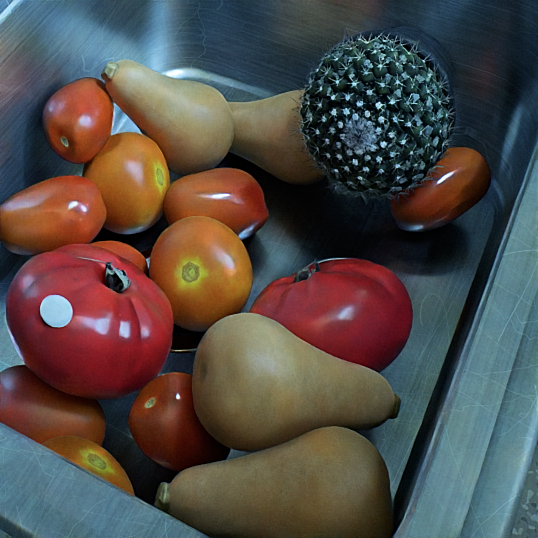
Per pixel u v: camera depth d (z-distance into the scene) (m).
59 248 0.666
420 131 0.681
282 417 0.559
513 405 0.469
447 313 0.727
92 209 0.727
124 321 0.611
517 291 0.517
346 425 0.587
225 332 0.576
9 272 0.766
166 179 0.777
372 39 0.736
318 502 0.531
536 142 0.598
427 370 0.694
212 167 0.801
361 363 0.622
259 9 0.865
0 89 0.714
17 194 0.735
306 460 0.544
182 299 0.685
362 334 0.619
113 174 0.748
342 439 0.551
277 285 0.661
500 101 0.788
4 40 0.705
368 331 0.620
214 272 0.681
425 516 0.434
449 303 0.733
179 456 0.598
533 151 0.593
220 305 0.682
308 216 0.796
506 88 0.780
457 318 0.723
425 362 0.698
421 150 0.687
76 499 0.445
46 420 0.625
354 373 0.593
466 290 0.741
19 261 0.774
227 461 0.562
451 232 0.780
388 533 0.534
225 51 0.903
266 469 0.549
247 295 0.694
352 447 0.546
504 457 0.451
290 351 0.570
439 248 0.769
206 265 0.682
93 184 0.738
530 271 0.526
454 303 0.733
